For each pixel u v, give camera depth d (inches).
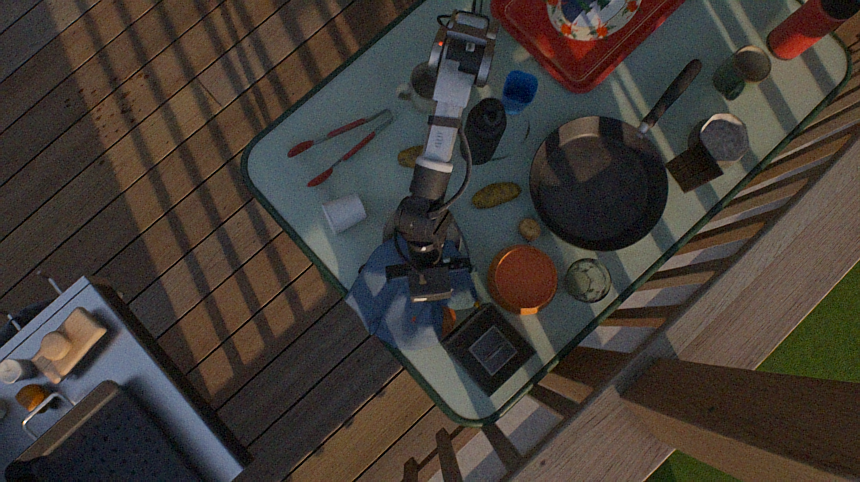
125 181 80.20
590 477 36.54
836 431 19.12
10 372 41.12
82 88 81.91
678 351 37.61
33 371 42.71
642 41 52.89
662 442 36.26
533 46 53.33
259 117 81.58
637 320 49.17
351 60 53.22
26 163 80.50
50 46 82.69
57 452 41.94
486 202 50.39
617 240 50.47
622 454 36.74
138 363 42.99
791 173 82.47
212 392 76.63
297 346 77.50
